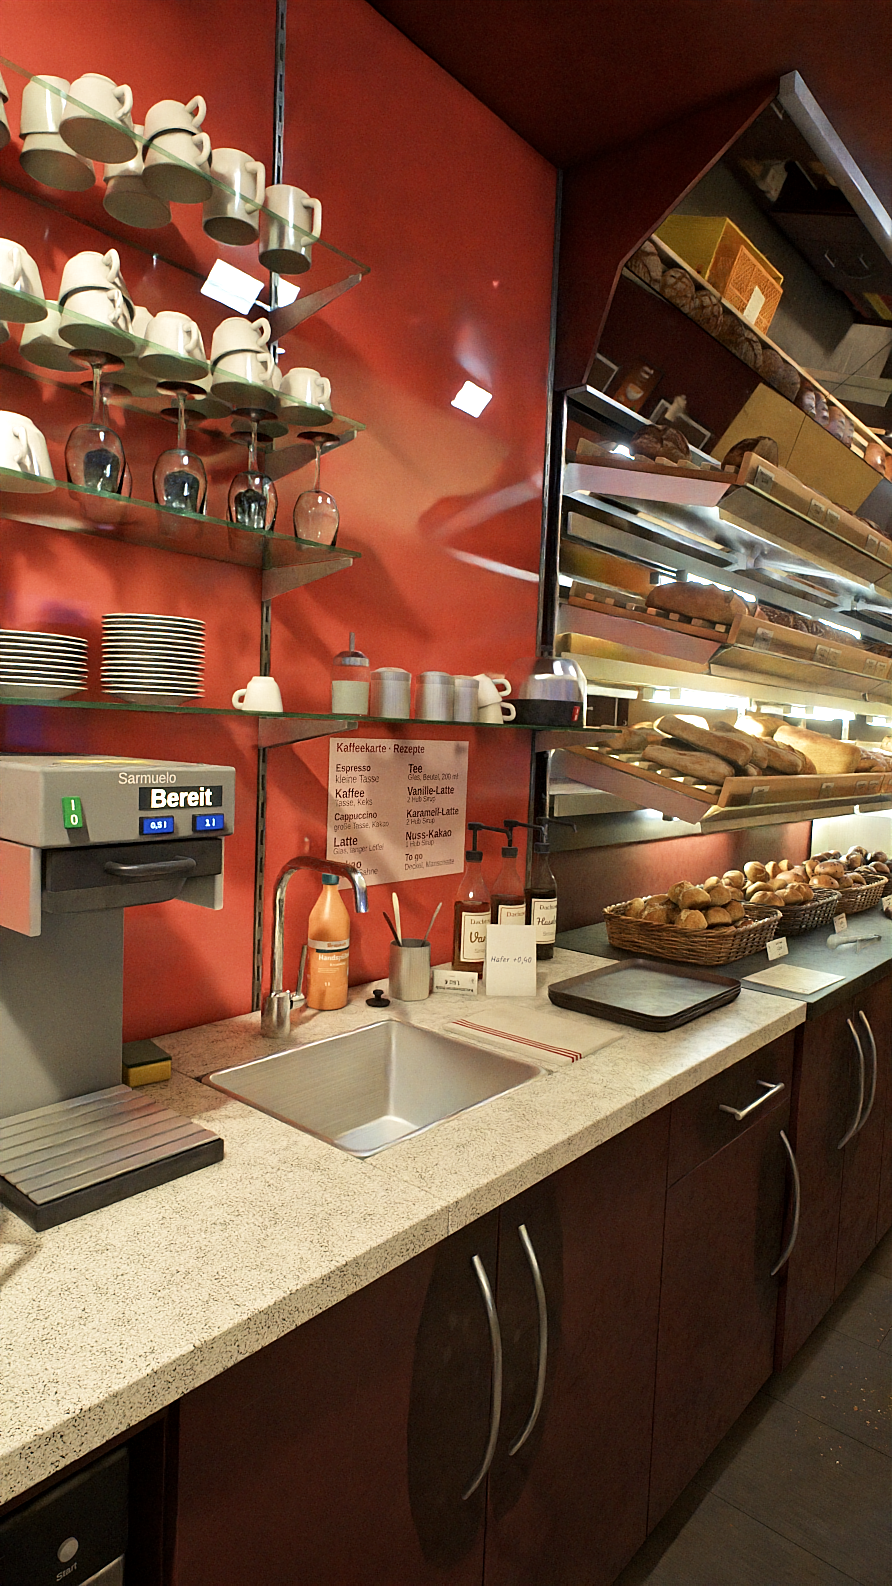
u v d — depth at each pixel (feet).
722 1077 5.262
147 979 4.908
